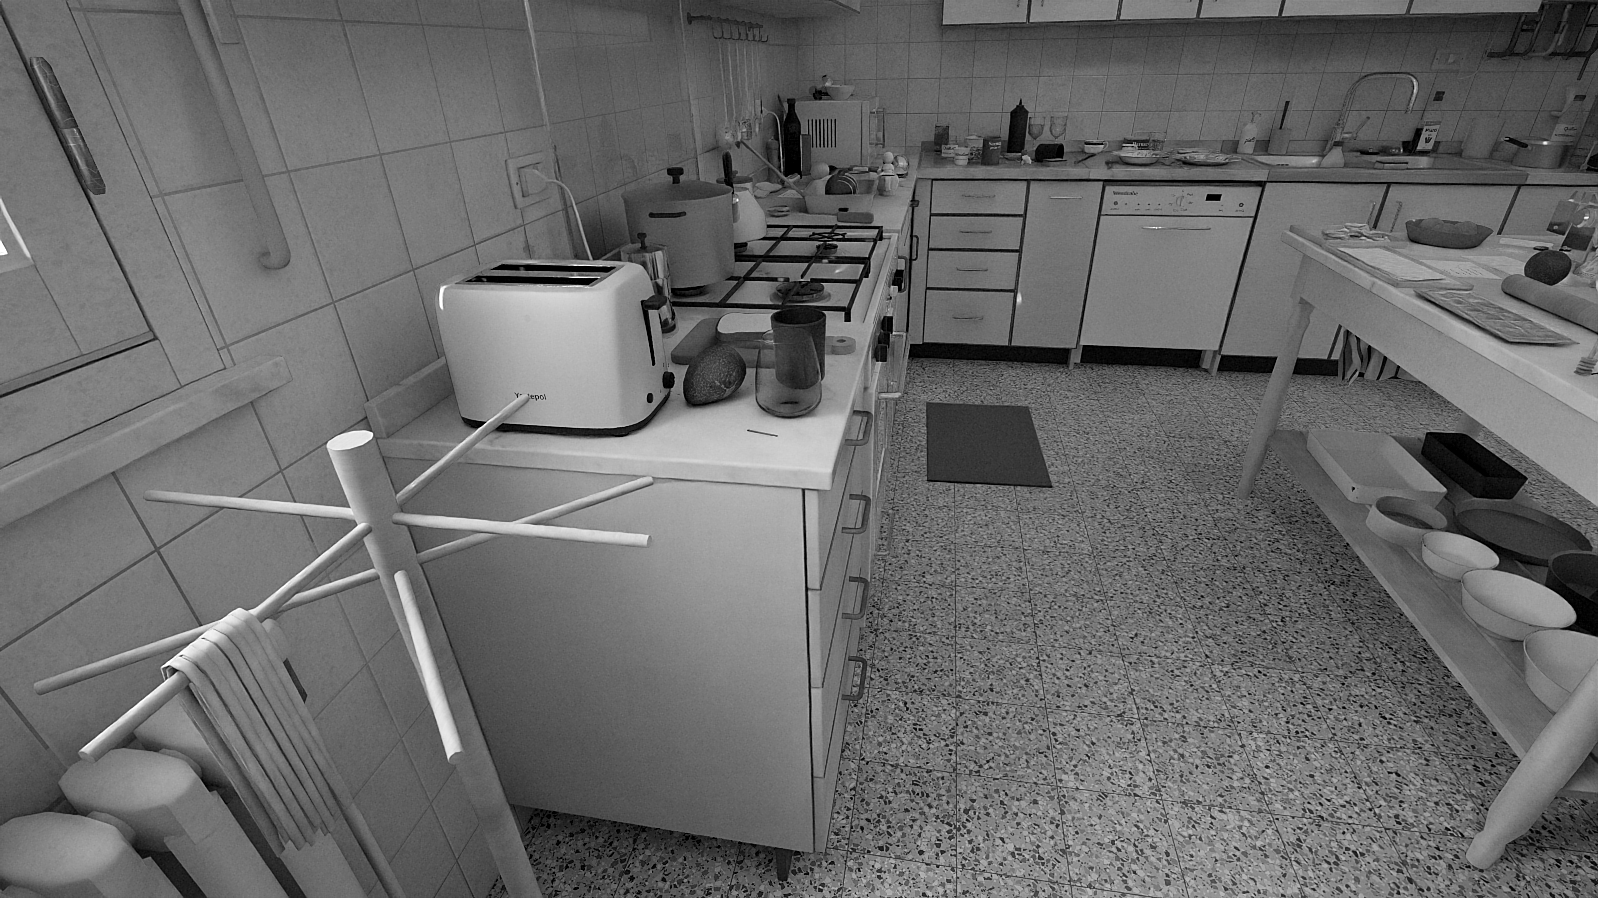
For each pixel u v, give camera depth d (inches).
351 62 33.72
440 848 44.18
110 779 21.80
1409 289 58.70
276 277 30.65
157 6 25.13
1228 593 75.42
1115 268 119.34
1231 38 120.06
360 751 37.17
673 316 48.86
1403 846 50.90
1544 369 43.74
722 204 55.65
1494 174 102.58
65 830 20.30
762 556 36.09
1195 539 83.89
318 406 33.26
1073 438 106.53
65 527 23.48
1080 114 129.60
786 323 40.76
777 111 119.85
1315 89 121.37
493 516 38.04
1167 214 113.82
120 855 20.25
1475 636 56.07
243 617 17.71
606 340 33.55
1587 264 57.93
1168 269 117.92
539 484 36.39
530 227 49.71
